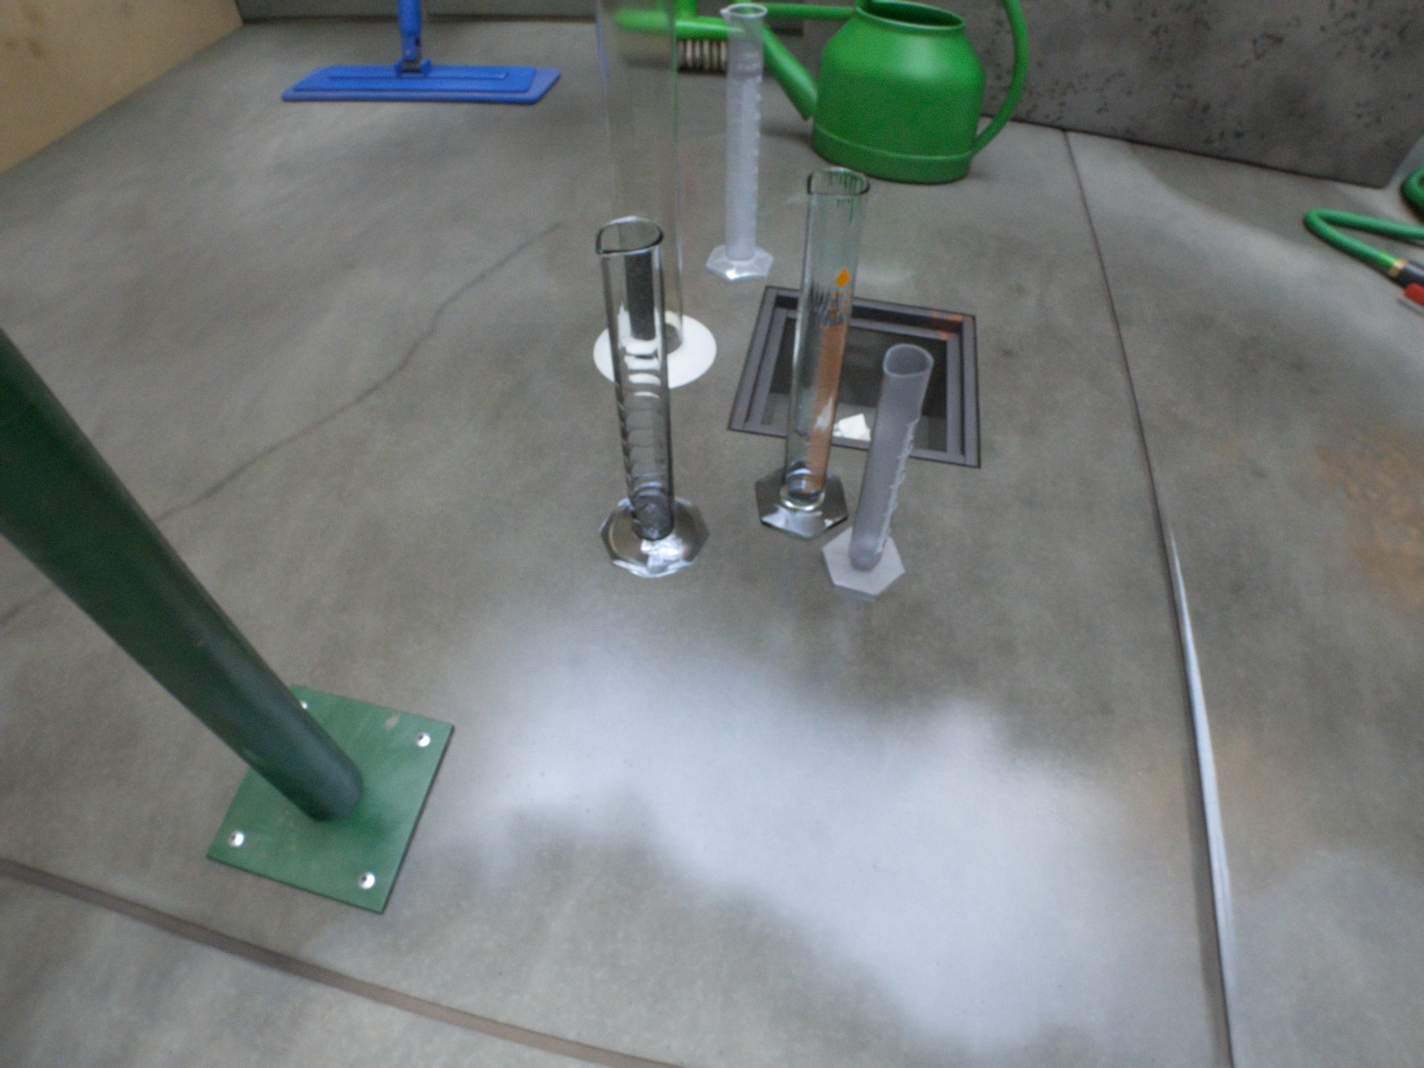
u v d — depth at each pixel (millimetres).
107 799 449
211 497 606
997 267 809
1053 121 1029
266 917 411
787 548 579
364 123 1037
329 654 520
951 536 587
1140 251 843
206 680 317
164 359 717
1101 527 593
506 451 636
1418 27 836
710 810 460
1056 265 816
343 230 854
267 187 929
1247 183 970
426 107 1063
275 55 1239
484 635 532
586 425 655
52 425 224
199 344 730
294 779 396
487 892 427
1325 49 874
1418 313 795
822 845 447
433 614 541
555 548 577
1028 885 430
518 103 1056
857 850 445
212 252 836
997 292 780
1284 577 564
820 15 854
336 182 928
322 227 860
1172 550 580
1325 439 660
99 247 855
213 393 684
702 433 650
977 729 492
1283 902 417
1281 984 389
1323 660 518
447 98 1064
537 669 516
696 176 917
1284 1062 366
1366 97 902
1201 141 997
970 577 564
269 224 870
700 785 470
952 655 525
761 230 842
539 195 891
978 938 413
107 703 490
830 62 860
